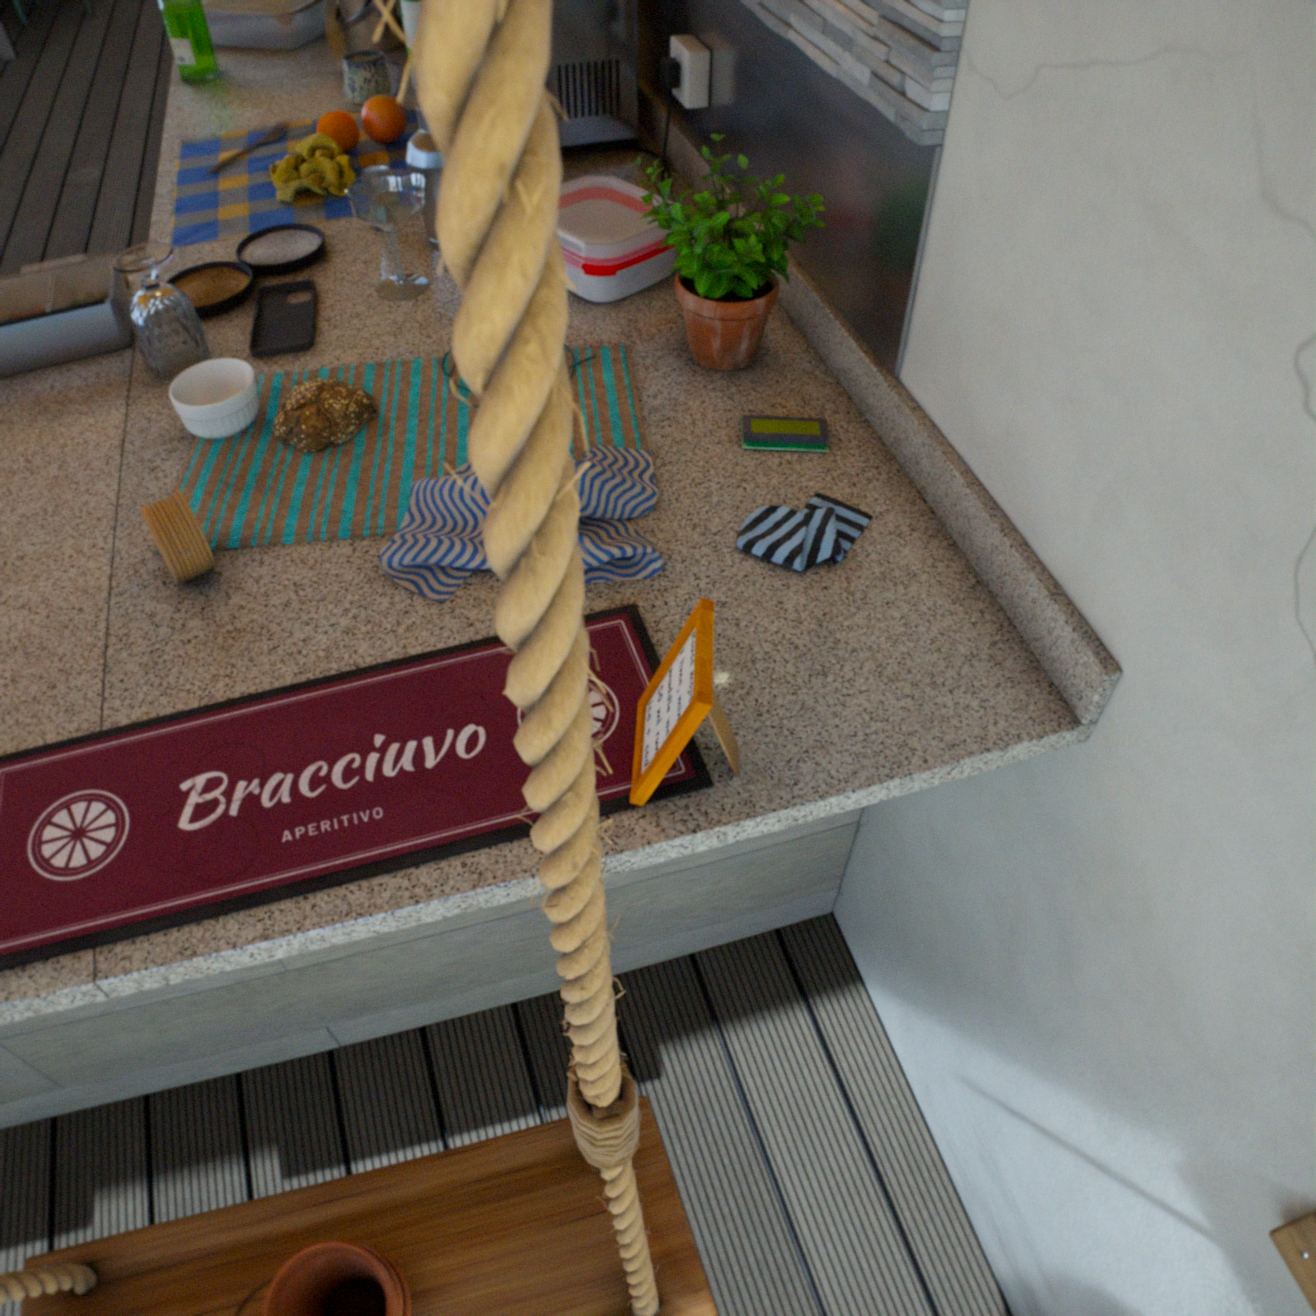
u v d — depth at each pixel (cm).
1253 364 64.0
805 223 107.2
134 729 88.0
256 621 97.1
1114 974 97.1
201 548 96.1
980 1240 145.1
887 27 90.6
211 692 91.4
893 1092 160.2
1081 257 78.1
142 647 94.7
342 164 157.5
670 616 98.4
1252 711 71.8
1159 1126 93.9
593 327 131.1
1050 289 83.1
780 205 130.2
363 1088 158.4
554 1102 158.3
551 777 32.2
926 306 103.4
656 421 118.2
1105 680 86.0
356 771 85.8
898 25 89.9
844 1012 169.0
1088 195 75.2
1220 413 68.1
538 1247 89.7
